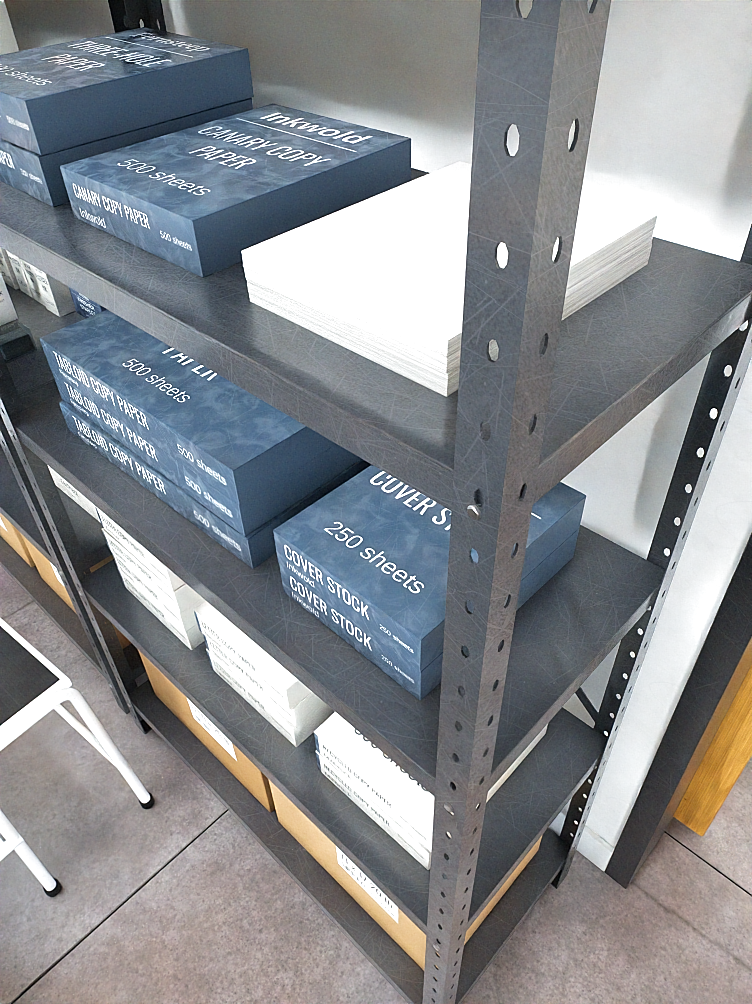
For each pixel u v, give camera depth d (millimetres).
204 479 885
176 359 993
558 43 281
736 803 1583
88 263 694
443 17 818
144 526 983
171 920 1444
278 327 595
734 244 724
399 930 1240
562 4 273
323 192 722
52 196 794
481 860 1025
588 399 510
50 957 1402
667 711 1132
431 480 478
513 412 393
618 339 567
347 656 820
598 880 1476
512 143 837
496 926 1310
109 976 1376
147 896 1477
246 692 1198
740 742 1307
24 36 1458
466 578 499
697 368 817
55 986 1366
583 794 1418
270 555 933
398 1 847
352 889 1321
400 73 894
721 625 959
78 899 1477
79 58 863
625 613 854
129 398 927
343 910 1336
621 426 537
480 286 365
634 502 973
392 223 632
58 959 1400
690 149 709
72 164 745
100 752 1547
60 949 1411
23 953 1408
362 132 796
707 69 666
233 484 834
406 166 791
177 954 1399
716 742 1350
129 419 959
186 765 1683
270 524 905
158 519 992
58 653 1923
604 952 1382
